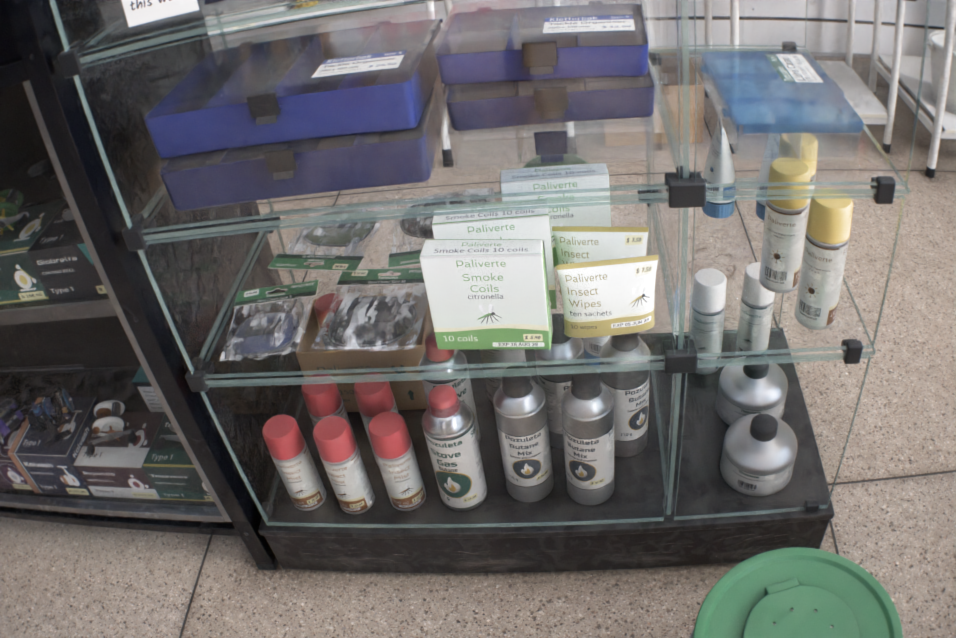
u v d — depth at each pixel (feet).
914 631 3.129
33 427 3.741
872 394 4.291
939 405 4.138
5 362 4.801
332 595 3.761
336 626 3.621
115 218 2.609
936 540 3.474
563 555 3.582
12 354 4.741
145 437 3.810
